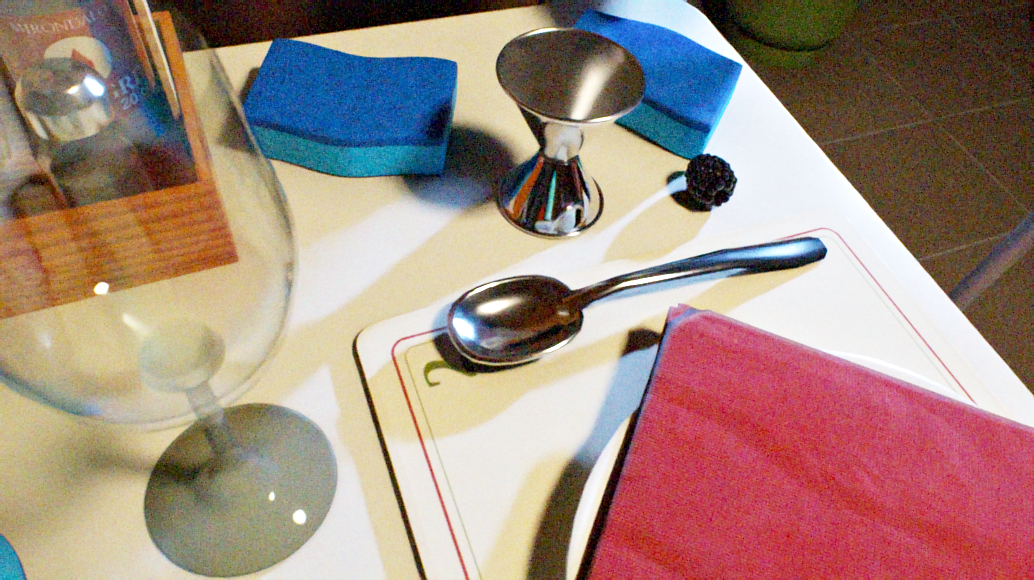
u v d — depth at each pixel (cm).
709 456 27.8
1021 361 131.5
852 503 27.3
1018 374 129.7
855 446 28.7
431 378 31.6
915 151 163.7
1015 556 26.7
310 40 45.3
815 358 31.1
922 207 153.0
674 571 25.1
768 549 25.9
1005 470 28.8
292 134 37.1
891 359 34.7
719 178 38.4
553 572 27.3
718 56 44.0
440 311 33.8
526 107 31.3
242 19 151.3
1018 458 29.2
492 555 27.4
